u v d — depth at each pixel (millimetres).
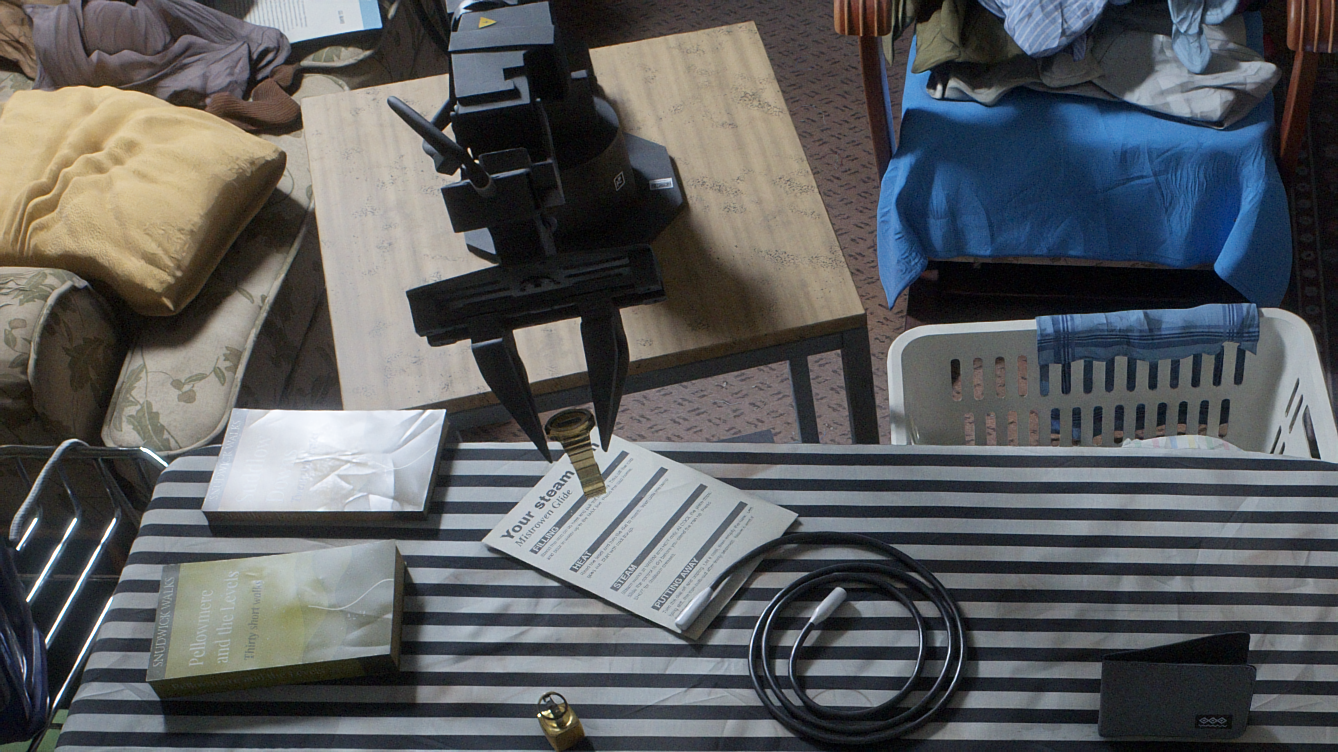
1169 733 1304
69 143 1912
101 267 1870
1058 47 2279
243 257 2001
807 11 3081
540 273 1054
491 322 1047
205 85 2117
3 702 1272
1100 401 2413
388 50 2278
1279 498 1446
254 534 1396
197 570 1342
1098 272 2677
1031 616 1370
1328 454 2210
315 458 1425
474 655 1336
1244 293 2492
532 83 1101
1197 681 1246
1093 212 2426
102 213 1873
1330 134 2920
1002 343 2322
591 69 1514
